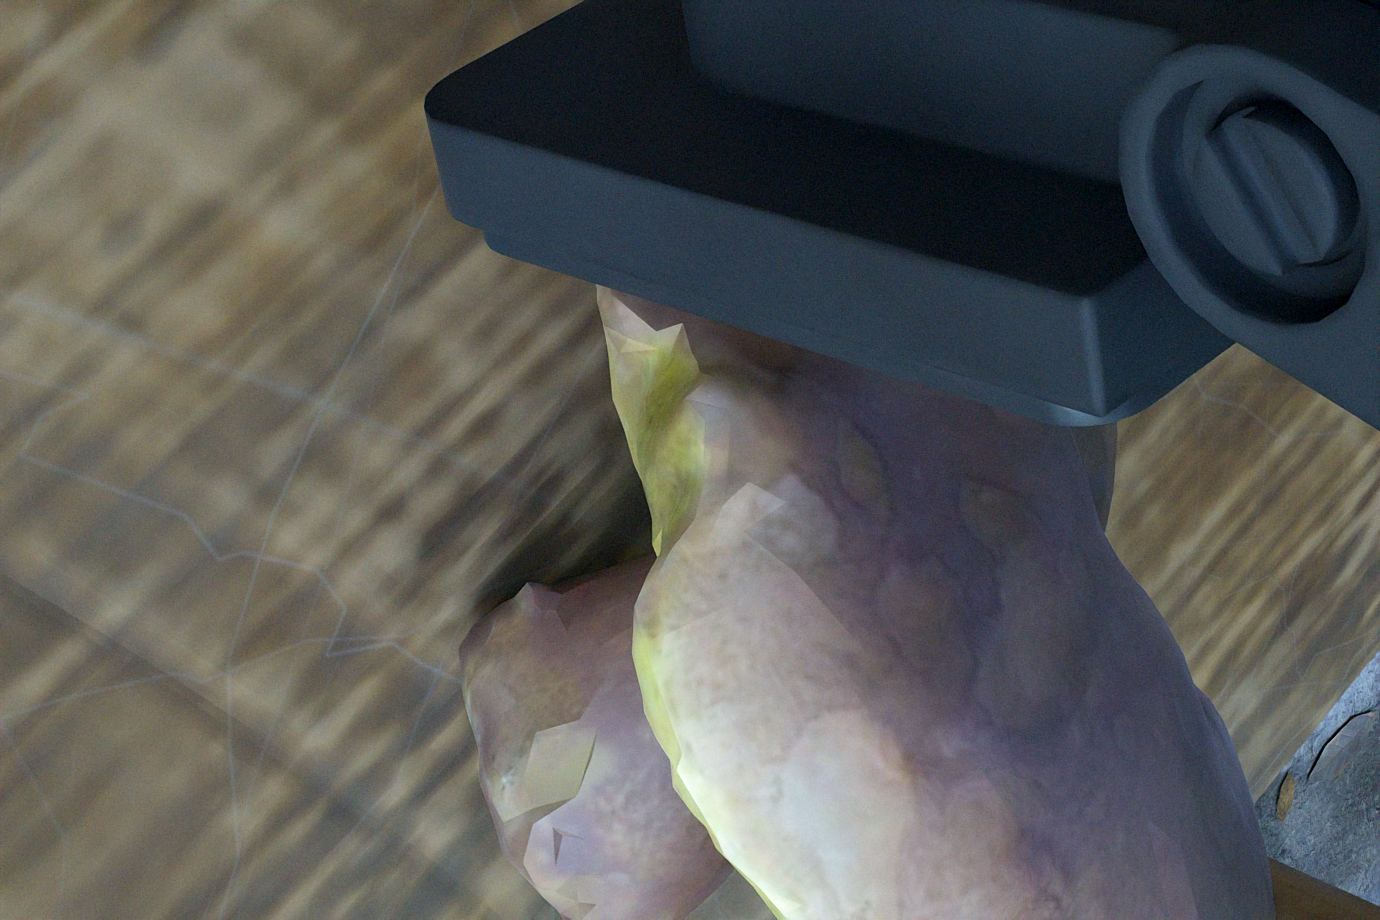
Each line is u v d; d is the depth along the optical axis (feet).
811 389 0.473
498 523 0.573
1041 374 0.400
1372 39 0.364
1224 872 0.503
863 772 0.453
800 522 0.459
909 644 0.459
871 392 0.481
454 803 0.587
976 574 0.473
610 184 0.446
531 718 0.541
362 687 0.561
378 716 0.566
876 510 0.467
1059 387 0.399
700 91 0.462
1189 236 0.388
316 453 0.536
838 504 0.463
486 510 0.570
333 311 0.529
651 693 0.453
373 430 0.544
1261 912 0.524
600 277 0.466
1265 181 0.377
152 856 0.538
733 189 0.432
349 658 0.556
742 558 0.455
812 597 0.455
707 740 0.449
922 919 0.455
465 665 0.560
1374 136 0.355
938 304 0.408
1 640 0.500
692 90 0.463
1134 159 0.383
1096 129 0.412
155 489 0.513
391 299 0.537
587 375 0.577
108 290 0.494
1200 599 0.752
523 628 0.549
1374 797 6.796
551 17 0.544
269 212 0.513
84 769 0.521
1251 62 0.363
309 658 0.550
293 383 0.527
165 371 0.507
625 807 0.535
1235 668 0.773
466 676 0.559
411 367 0.546
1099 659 0.486
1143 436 0.713
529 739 0.539
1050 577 0.483
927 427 0.485
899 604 0.462
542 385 0.570
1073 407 0.399
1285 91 0.361
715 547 0.456
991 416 0.493
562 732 0.537
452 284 0.546
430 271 0.542
